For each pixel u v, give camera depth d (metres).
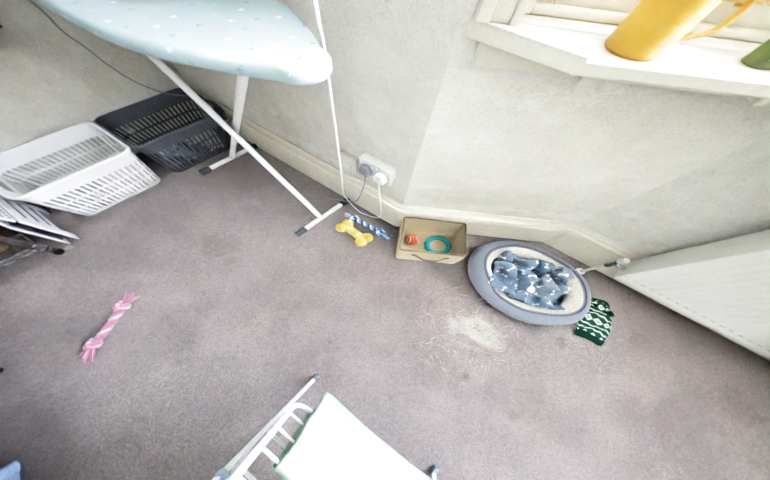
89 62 1.014
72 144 1.129
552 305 0.983
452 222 1.100
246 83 0.629
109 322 0.943
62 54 0.953
